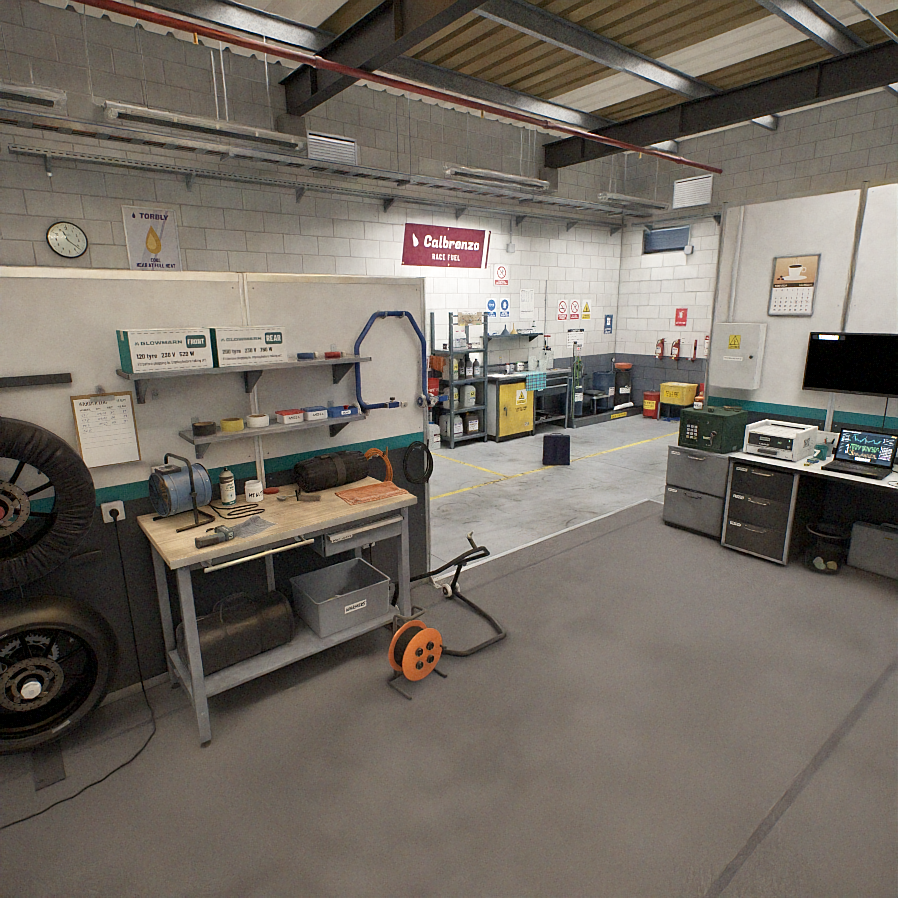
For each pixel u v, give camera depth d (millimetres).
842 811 2100
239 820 2091
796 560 4134
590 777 2260
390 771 2301
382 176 6075
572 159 7778
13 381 2254
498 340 8220
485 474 6335
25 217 4684
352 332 3173
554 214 8465
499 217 7817
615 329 9903
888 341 3747
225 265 5714
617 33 5126
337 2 4543
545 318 8722
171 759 2379
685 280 8803
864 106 6771
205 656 2532
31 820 2105
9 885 1870
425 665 2793
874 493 4018
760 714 2595
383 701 2709
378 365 3317
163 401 2631
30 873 1908
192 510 2688
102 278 2396
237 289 2747
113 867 1923
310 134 6002
